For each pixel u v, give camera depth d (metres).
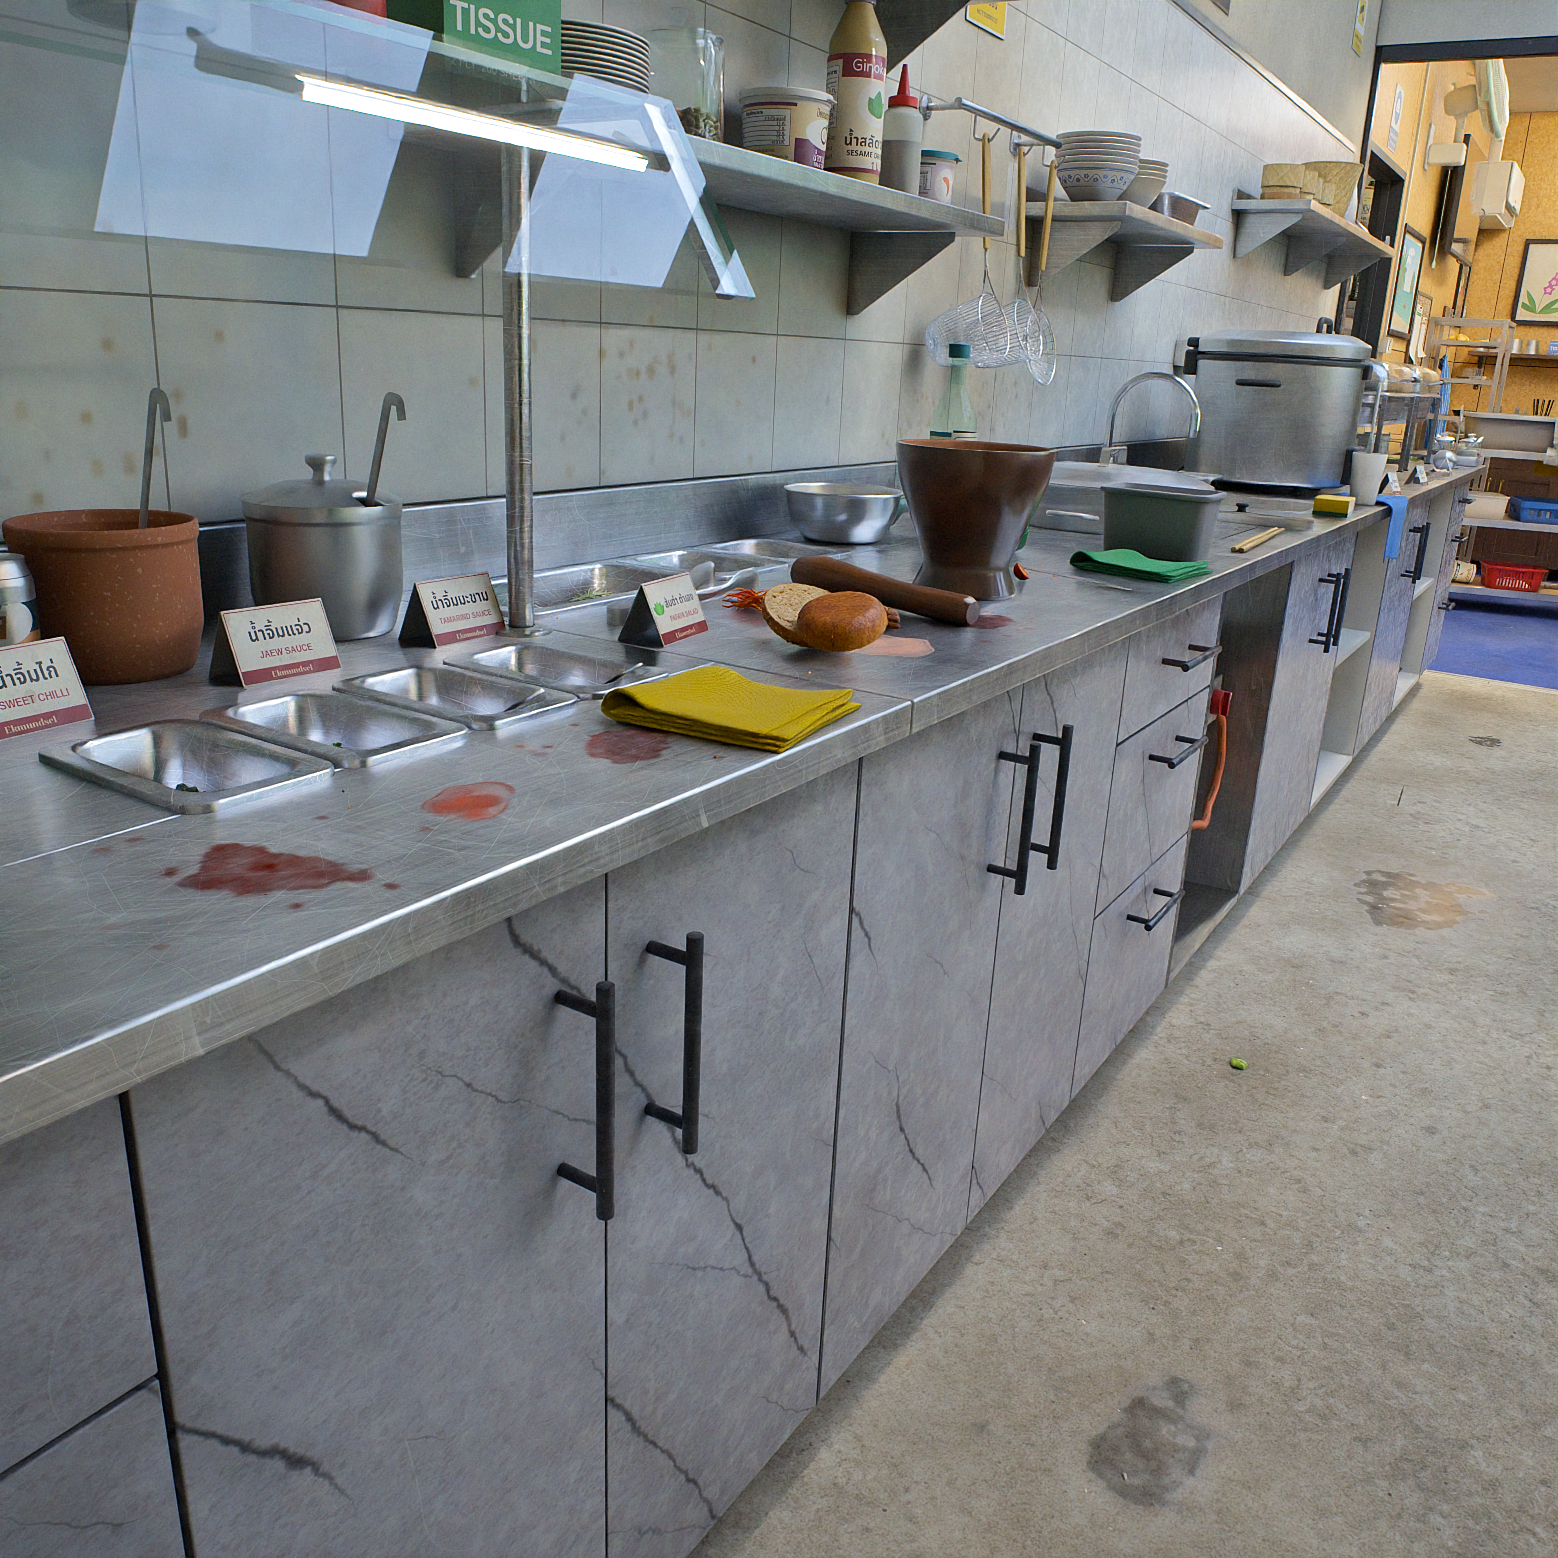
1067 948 1.718
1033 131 2.324
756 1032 1.049
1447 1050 2.288
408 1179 0.739
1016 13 2.355
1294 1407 1.473
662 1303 1.011
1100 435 3.158
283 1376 0.687
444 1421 0.811
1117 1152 1.948
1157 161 2.583
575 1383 0.929
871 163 1.765
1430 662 4.963
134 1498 0.619
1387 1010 2.426
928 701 1.089
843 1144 1.239
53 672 0.893
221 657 1.035
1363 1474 1.383
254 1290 0.658
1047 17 2.464
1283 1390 1.497
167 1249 0.608
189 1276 0.622
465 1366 0.818
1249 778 2.566
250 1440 0.676
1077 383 2.965
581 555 1.644
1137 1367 1.525
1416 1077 2.194
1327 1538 1.303
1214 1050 2.255
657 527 1.762
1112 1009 1.979
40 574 0.960
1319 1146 1.984
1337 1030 2.343
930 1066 1.388
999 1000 1.531
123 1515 0.616
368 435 1.347
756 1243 1.127
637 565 1.616
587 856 0.745
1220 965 2.582
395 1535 0.792
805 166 1.525
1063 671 1.486
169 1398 0.628
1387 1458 1.405
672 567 1.609
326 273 1.265
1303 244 4.267
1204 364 3.170
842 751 0.979
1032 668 1.277
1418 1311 1.635
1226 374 3.097
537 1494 0.917
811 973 1.109
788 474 2.007
